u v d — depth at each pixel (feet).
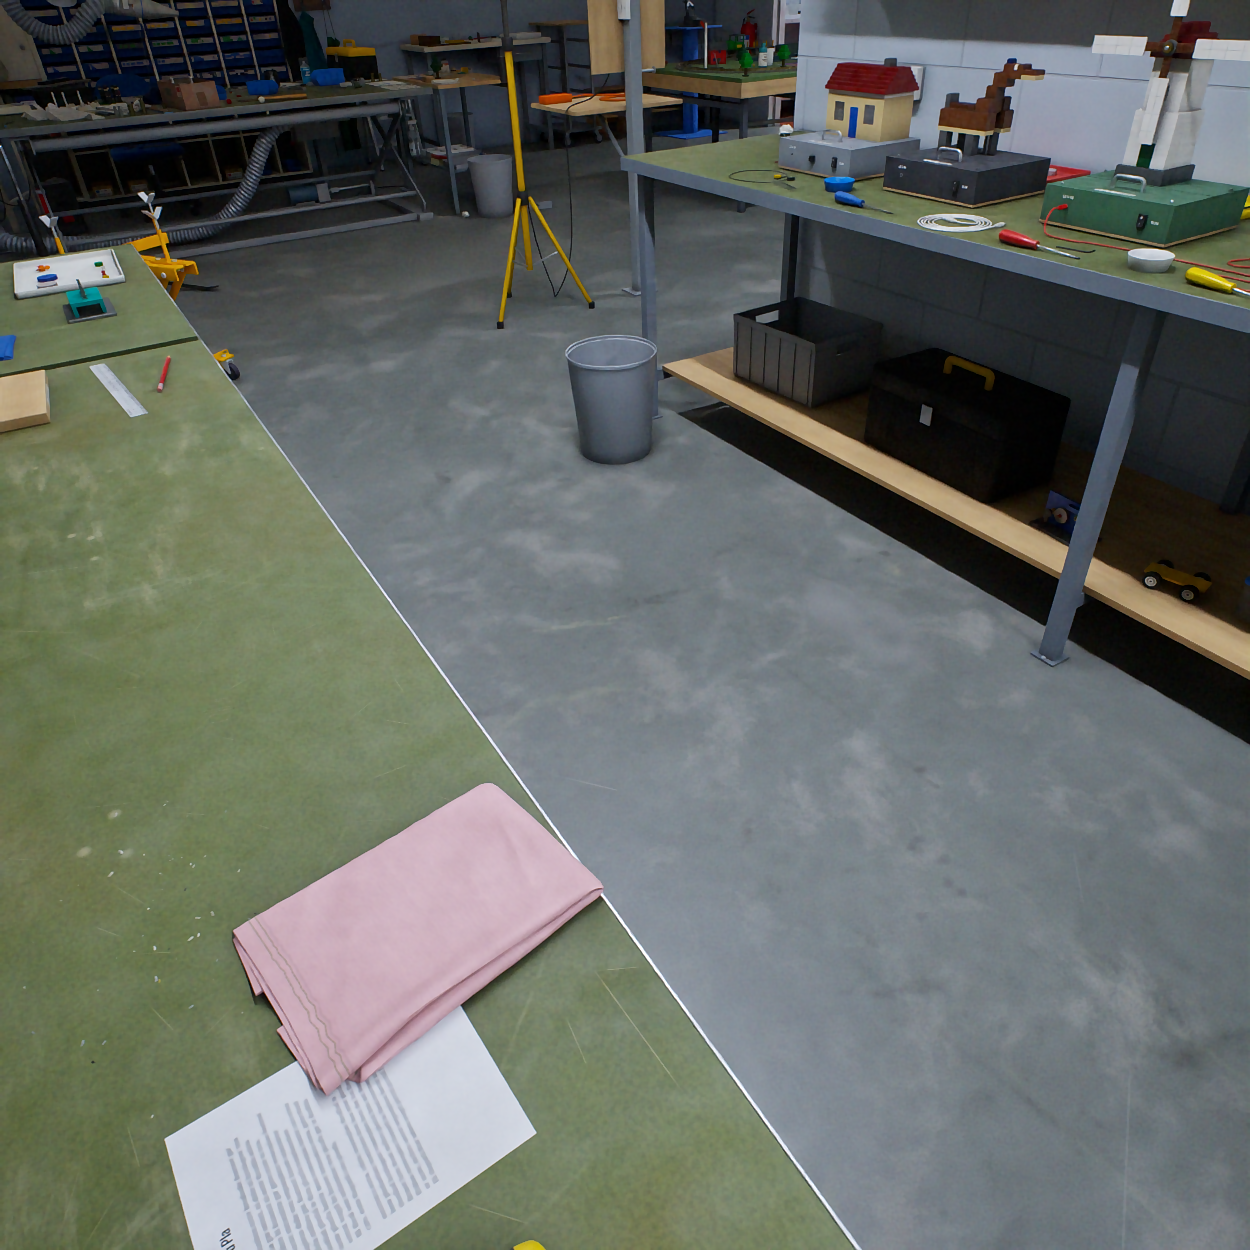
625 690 7.115
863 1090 4.545
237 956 2.061
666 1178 1.652
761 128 30.341
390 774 2.512
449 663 7.474
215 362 5.289
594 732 6.739
